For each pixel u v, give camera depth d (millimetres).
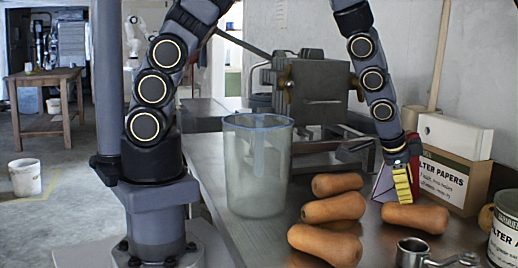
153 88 563
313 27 1877
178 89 4977
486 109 945
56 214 2658
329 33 1728
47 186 3165
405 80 1254
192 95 4847
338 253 577
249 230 727
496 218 588
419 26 1167
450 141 826
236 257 660
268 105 1271
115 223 2590
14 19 7111
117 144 663
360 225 755
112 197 3021
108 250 734
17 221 2499
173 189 596
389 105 609
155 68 561
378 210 826
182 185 605
